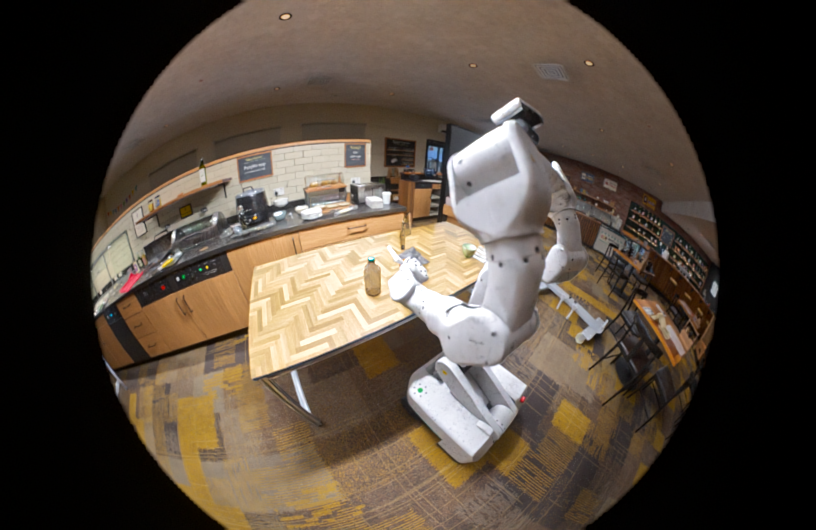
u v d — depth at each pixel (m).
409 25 0.757
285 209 1.675
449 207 2.977
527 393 1.047
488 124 4.487
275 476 0.453
